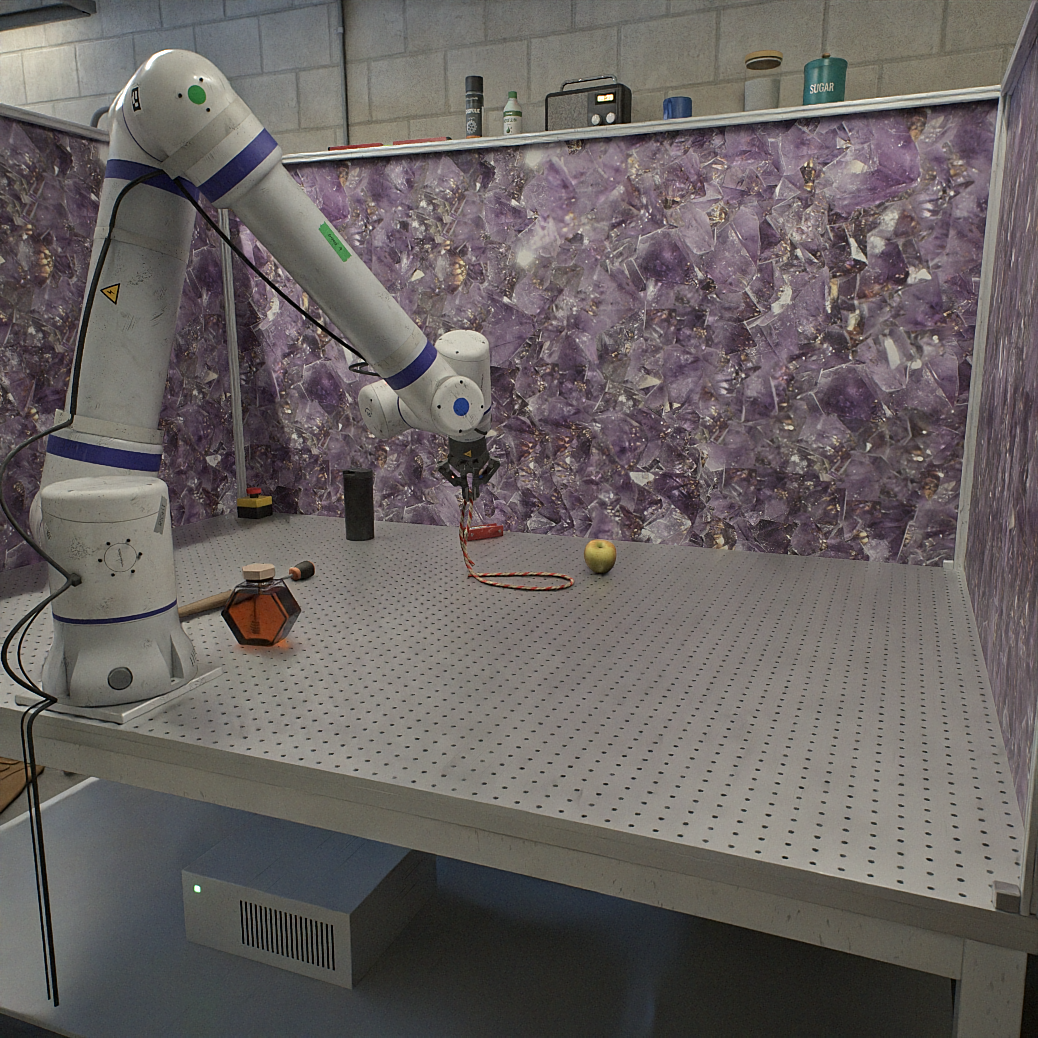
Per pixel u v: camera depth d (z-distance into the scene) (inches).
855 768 42.13
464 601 68.70
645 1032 55.46
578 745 44.47
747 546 84.35
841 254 76.99
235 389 102.12
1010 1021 32.83
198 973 60.81
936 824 37.39
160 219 53.07
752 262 79.75
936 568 78.02
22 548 79.69
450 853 40.77
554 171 84.91
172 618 50.94
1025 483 43.87
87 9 124.44
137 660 48.80
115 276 52.70
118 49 141.63
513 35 116.28
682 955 62.20
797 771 41.83
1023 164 56.99
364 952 60.13
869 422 78.49
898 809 38.54
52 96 148.58
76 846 75.98
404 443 96.10
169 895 69.20
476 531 89.30
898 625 62.77
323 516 101.56
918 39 98.65
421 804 40.41
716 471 84.18
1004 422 55.07
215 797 45.57
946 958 33.28
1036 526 39.43
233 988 59.38
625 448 87.07
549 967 61.05
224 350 101.13
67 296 82.14
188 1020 56.73
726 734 45.68
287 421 101.20
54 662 48.86
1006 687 45.22
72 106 147.29
